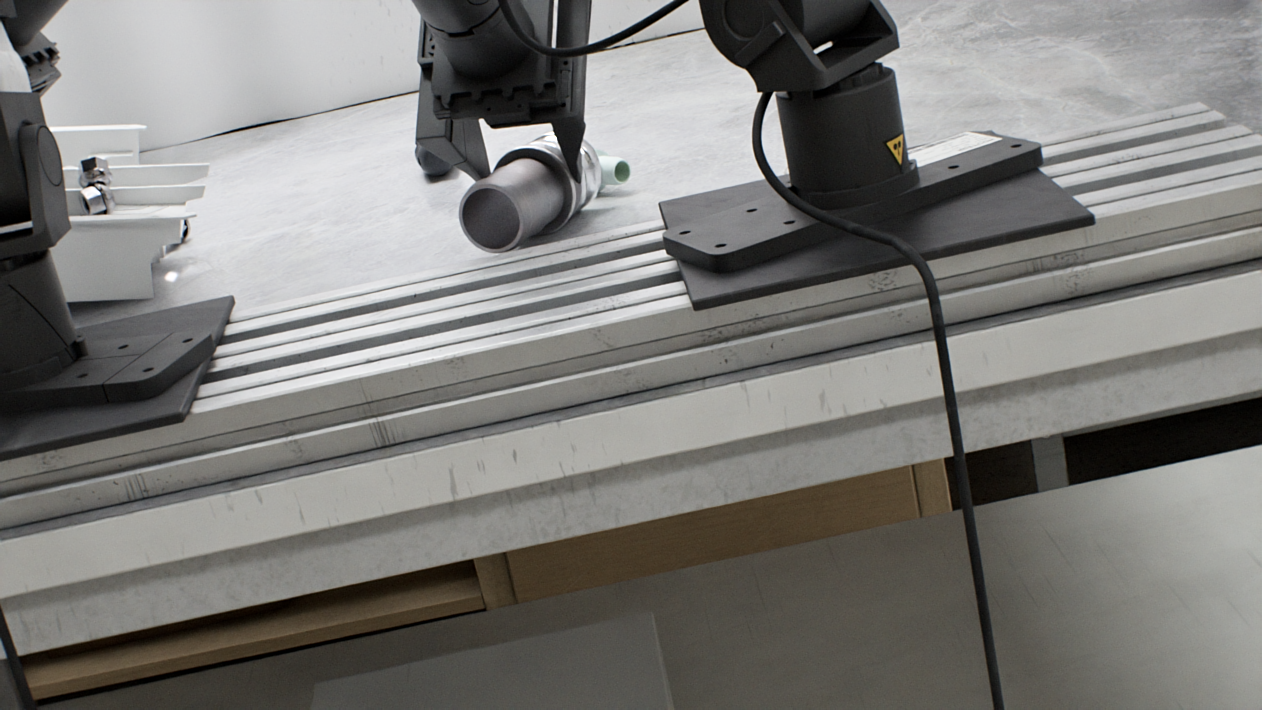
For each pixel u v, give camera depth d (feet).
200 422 3.063
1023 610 5.749
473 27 3.686
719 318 3.051
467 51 3.749
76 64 6.047
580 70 3.862
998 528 6.292
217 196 5.227
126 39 5.999
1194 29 4.662
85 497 3.095
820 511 7.197
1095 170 3.258
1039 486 7.484
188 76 6.067
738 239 3.131
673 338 3.082
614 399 3.085
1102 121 4.047
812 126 3.149
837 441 3.123
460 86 3.857
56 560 3.085
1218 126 3.415
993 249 3.037
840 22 3.180
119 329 3.542
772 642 5.888
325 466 3.074
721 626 6.056
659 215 4.084
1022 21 5.171
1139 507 6.222
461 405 3.076
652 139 4.772
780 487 3.144
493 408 3.081
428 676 5.058
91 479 3.090
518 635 6.293
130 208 4.409
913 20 5.499
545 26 3.859
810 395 3.059
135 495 3.098
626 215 4.140
